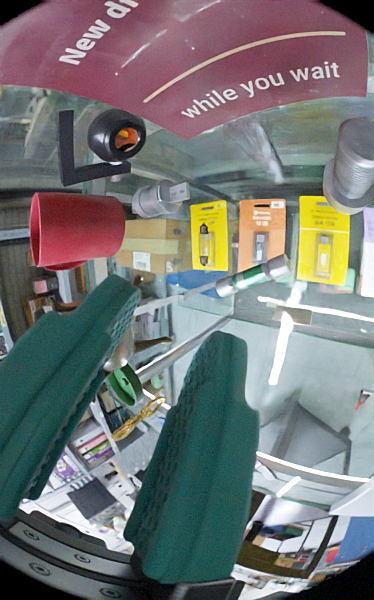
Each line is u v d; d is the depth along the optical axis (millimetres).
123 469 1318
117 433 171
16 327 945
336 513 64
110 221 188
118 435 180
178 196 132
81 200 164
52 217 139
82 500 1102
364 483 62
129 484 2000
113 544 1673
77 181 151
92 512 978
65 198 152
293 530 755
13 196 685
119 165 167
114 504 1177
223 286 129
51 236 144
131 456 1391
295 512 377
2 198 651
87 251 187
